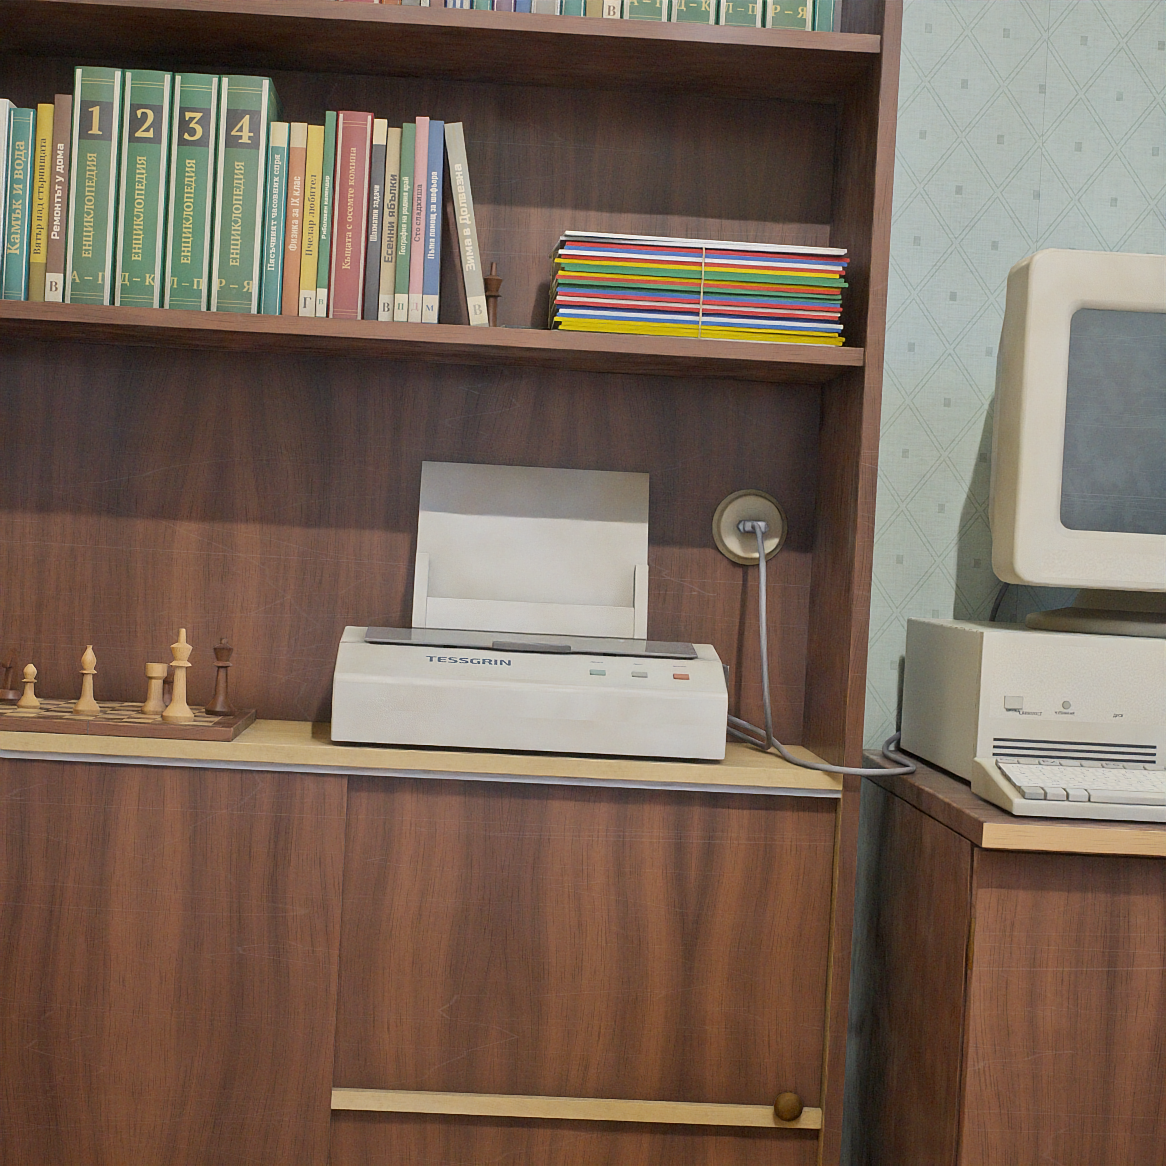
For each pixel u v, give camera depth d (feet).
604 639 8.165
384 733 7.674
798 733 8.674
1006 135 8.756
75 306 7.611
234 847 7.661
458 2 7.853
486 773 7.679
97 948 7.647
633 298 7.792
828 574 8.244
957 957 6.728
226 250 7.816
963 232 8.755
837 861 7.729
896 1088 7.528
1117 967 6.599
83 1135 7.655
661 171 8.615
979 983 6.582
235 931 7.666
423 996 7.747
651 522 8.636
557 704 7.698
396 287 7.840
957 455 8.769
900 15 7.677
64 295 7.805
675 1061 7.787
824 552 8.364
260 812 7.663
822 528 8.441
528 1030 7.765
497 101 8.583
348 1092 7.696
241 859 7.663
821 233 8.645
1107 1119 6.606
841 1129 7.733
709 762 7.806
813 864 7.798
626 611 8.339
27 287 7.814
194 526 8.560
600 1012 7.774
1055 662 7.305
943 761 7.791
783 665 8.667
